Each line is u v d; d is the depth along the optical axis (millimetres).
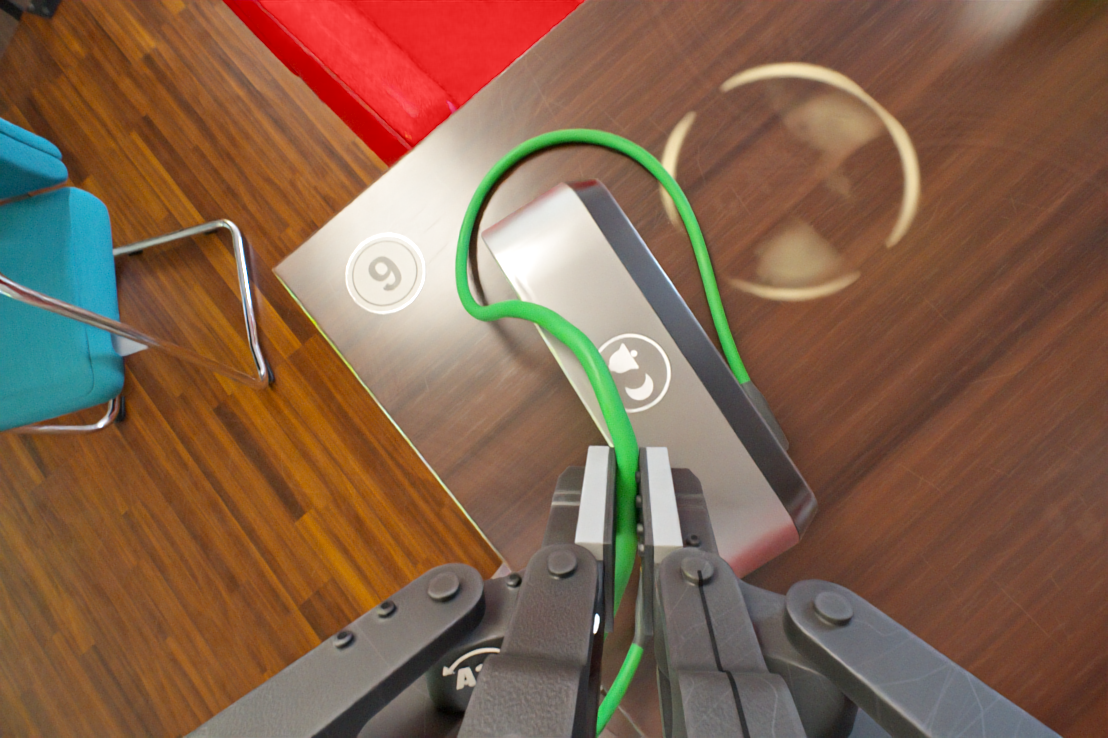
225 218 1418
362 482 1289
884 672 58
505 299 228
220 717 56
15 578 1331
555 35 244
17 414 911
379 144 387
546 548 81
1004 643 194
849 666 58
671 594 70
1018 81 222
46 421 1382
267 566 1281
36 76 1533
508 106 241
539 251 151
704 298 221
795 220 222
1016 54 224
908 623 198
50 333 883
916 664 58
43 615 1312
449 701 73
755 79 232
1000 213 215
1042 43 224
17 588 1327
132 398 1371
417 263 233
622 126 235
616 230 152
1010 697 192
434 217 236
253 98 1461
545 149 236
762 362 215
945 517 202
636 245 153
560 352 147
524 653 62
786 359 215
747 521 137
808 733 67
